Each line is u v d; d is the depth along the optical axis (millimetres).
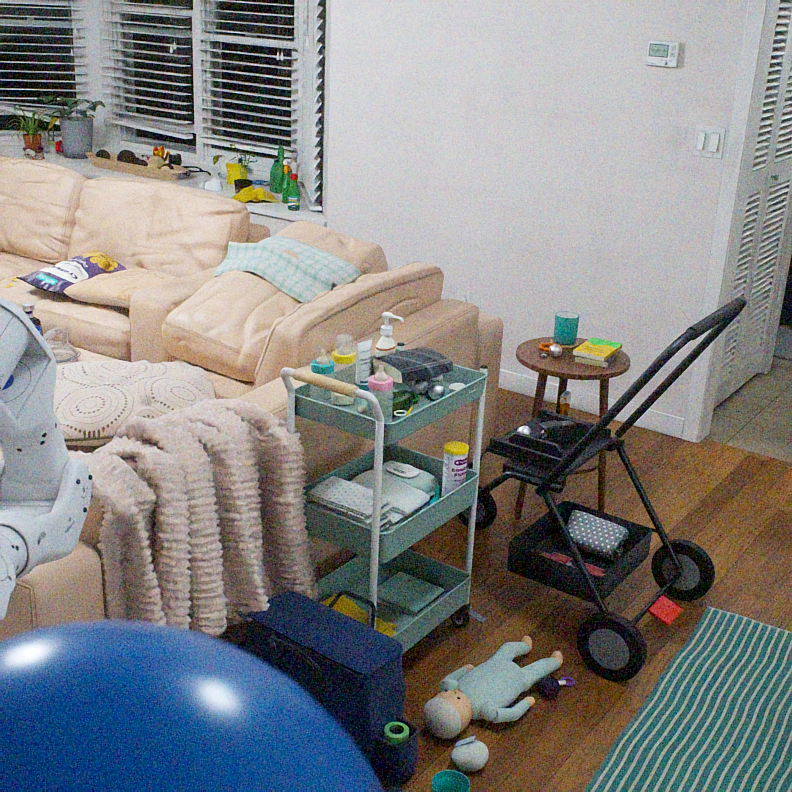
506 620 3174
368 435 2536
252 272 3792
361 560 3124
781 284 5099
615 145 4303
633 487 4035
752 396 4972
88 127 6508
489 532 3666
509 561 3127
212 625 2569
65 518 1542
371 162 5014
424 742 2660
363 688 2418
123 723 327
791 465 4279
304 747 356
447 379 2896
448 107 4696
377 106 4909
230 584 2653
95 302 4257
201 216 4555
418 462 3037
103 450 2450
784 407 4860
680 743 2682
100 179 4859
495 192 4677
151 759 320
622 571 3084
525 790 2520
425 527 2749
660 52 4072
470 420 3950
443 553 3521
